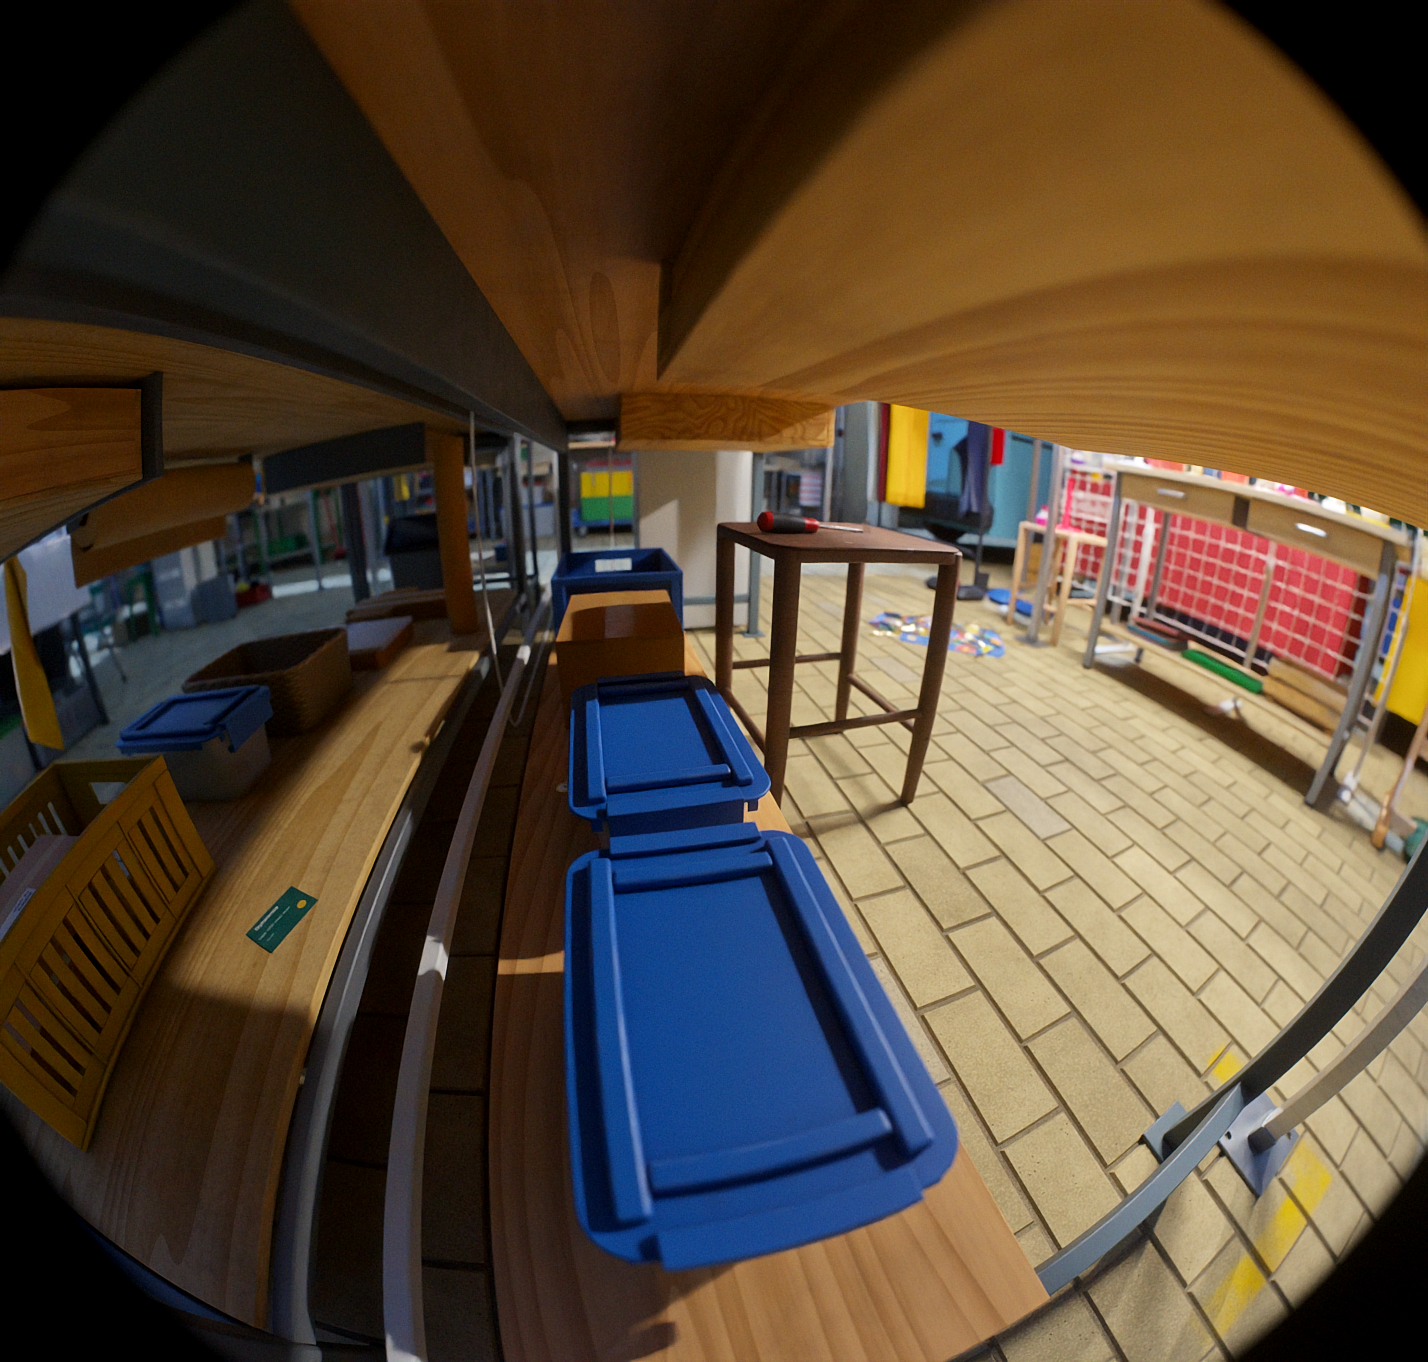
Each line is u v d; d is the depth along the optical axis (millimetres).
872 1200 139
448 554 1104
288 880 402
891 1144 168
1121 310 98
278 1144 160
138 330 100
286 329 106
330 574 3337
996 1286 125
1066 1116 329
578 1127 177
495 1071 287
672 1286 154
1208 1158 199
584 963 274
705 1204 145
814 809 873
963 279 115
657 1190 146
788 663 681
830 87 63
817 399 967
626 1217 132
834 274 130
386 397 638
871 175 69
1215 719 1179
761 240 109
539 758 709
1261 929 455
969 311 142
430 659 1032
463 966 529
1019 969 528
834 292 146
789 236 105
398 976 492
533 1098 272
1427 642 576
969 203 71
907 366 246
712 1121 186
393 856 493
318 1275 123
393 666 992
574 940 290
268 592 2628
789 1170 161
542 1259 159
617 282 332
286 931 340
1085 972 499
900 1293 138
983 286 116
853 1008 239
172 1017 198
